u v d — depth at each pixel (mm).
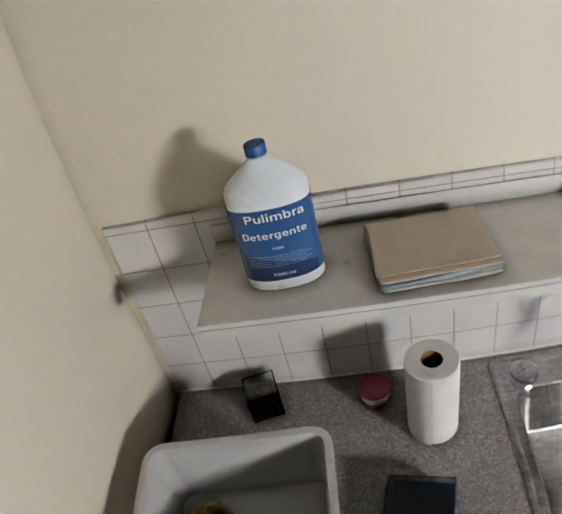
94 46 831
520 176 937
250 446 947
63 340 882
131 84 870
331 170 956
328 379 1268
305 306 838
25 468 708
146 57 842
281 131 914
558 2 756
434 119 889
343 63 839
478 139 907
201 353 1242
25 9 792
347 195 976
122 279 1125
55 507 755
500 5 768
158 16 802
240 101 884
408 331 1177
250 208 791
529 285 778
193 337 1210
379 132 908
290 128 910
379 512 962
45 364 816
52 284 876
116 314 1099
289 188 780
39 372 795
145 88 874
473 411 1102
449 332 1176
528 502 900
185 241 1050
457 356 971
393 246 872
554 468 1099
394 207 981
